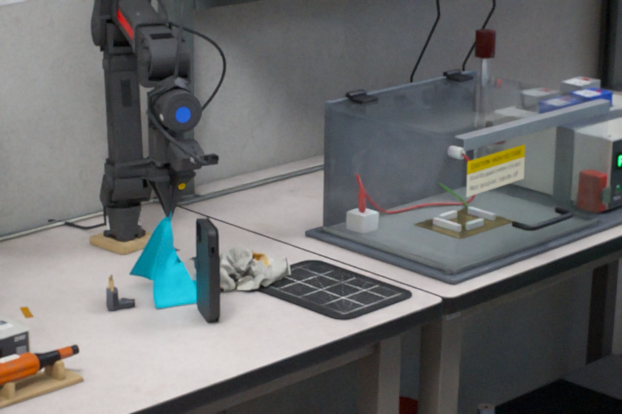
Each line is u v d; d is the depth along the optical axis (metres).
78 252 2.758
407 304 2.539
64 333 2.402
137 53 2.523
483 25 3.392
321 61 3.324
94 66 2.912
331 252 2.775
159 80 2.471
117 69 2.684
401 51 3.492
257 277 2.580
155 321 2.455
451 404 2.723
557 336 4.178
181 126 2.424
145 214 2.968
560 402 3.869
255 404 3.420
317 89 3.335
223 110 3.162
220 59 3.125
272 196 3.086
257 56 3.193
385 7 3.424
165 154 2.485
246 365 2.296
